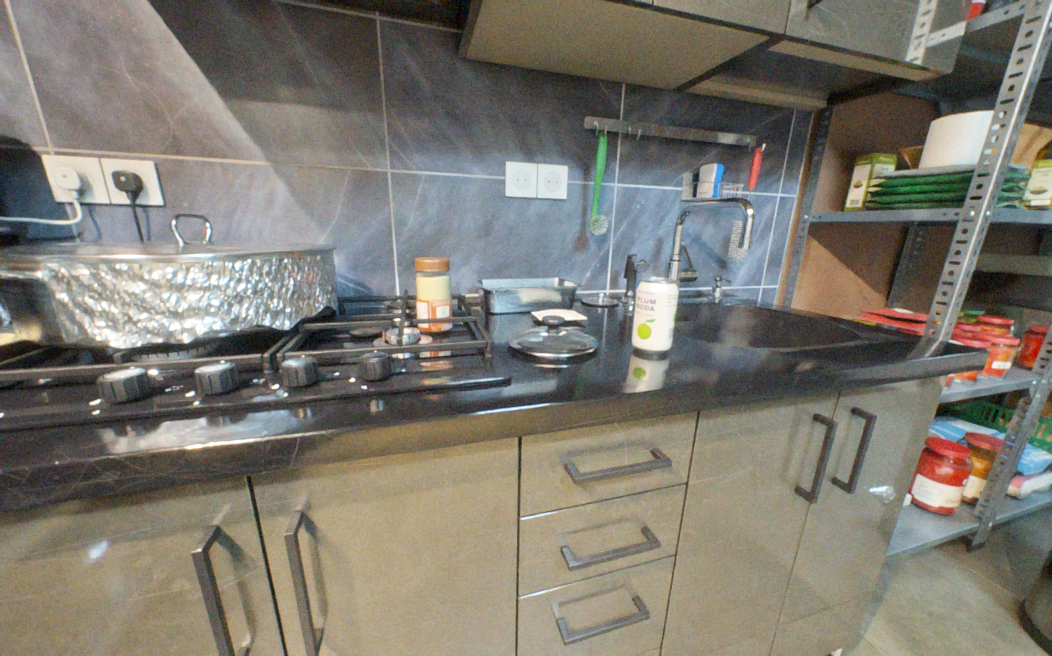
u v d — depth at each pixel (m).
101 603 0.382
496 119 0.913
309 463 0.371
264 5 0.736
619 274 1.124
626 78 0.944
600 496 0.542
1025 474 1.364
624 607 0.624
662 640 0.684
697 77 0.927
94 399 0.402
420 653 0.522
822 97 1.092
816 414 0.632
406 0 0.746
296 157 0.816
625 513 0.566
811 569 0.764
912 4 0.787
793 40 0.742
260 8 0.736
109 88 0.704
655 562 0.616
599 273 1.104
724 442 0.589
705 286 1.228
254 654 0.447
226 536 0.401
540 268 1.046
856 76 0.943
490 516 0.495
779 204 1.228
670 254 1.062
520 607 0.554
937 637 1.030
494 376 0.489
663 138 1.051
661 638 0.677
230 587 0.417
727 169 1.137
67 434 0.350
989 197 0.840
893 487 0.773
